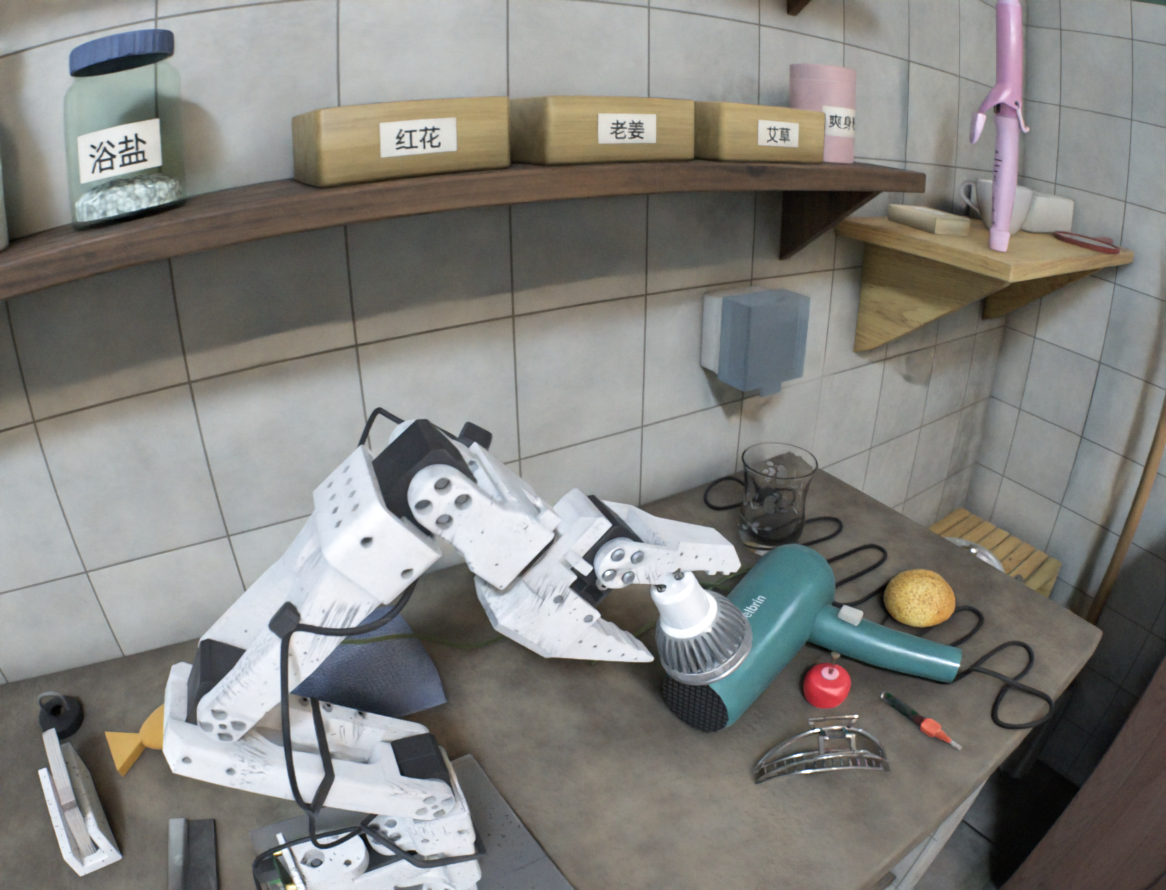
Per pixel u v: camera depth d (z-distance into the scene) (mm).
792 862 390
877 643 539
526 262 640
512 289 643
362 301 570
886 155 851
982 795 1182
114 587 521
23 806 351
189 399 515
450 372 640
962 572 680
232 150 464
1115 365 1001
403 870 324
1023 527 1242
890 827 406
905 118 848
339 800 272
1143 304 925
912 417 1107
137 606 539
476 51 537
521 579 285
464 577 696
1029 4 930
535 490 740
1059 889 778
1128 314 956
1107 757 714
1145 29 749
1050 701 480
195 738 233
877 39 770
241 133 463
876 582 676
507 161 442
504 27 540
